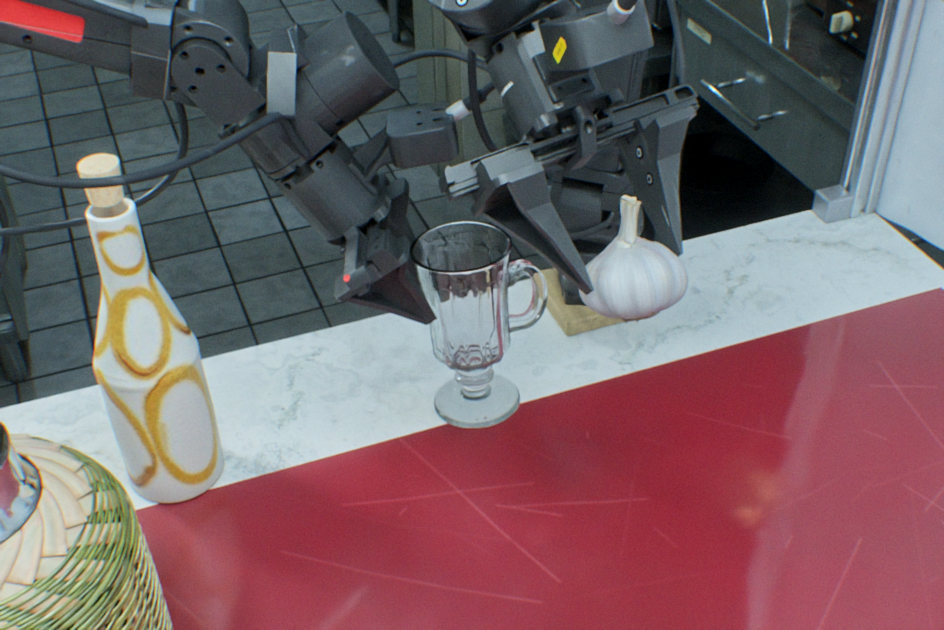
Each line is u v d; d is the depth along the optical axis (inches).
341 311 95.83
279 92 28.92
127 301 31.58
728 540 34.01
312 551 33.92
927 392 38.92
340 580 33.07
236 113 29.11
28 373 90.28
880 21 42.64
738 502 35.17
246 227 105.92
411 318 33.39
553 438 37.46
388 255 30.75
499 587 32.78
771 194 96.53
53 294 98.30
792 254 45.34
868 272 44.33
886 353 40.53
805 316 42.27
